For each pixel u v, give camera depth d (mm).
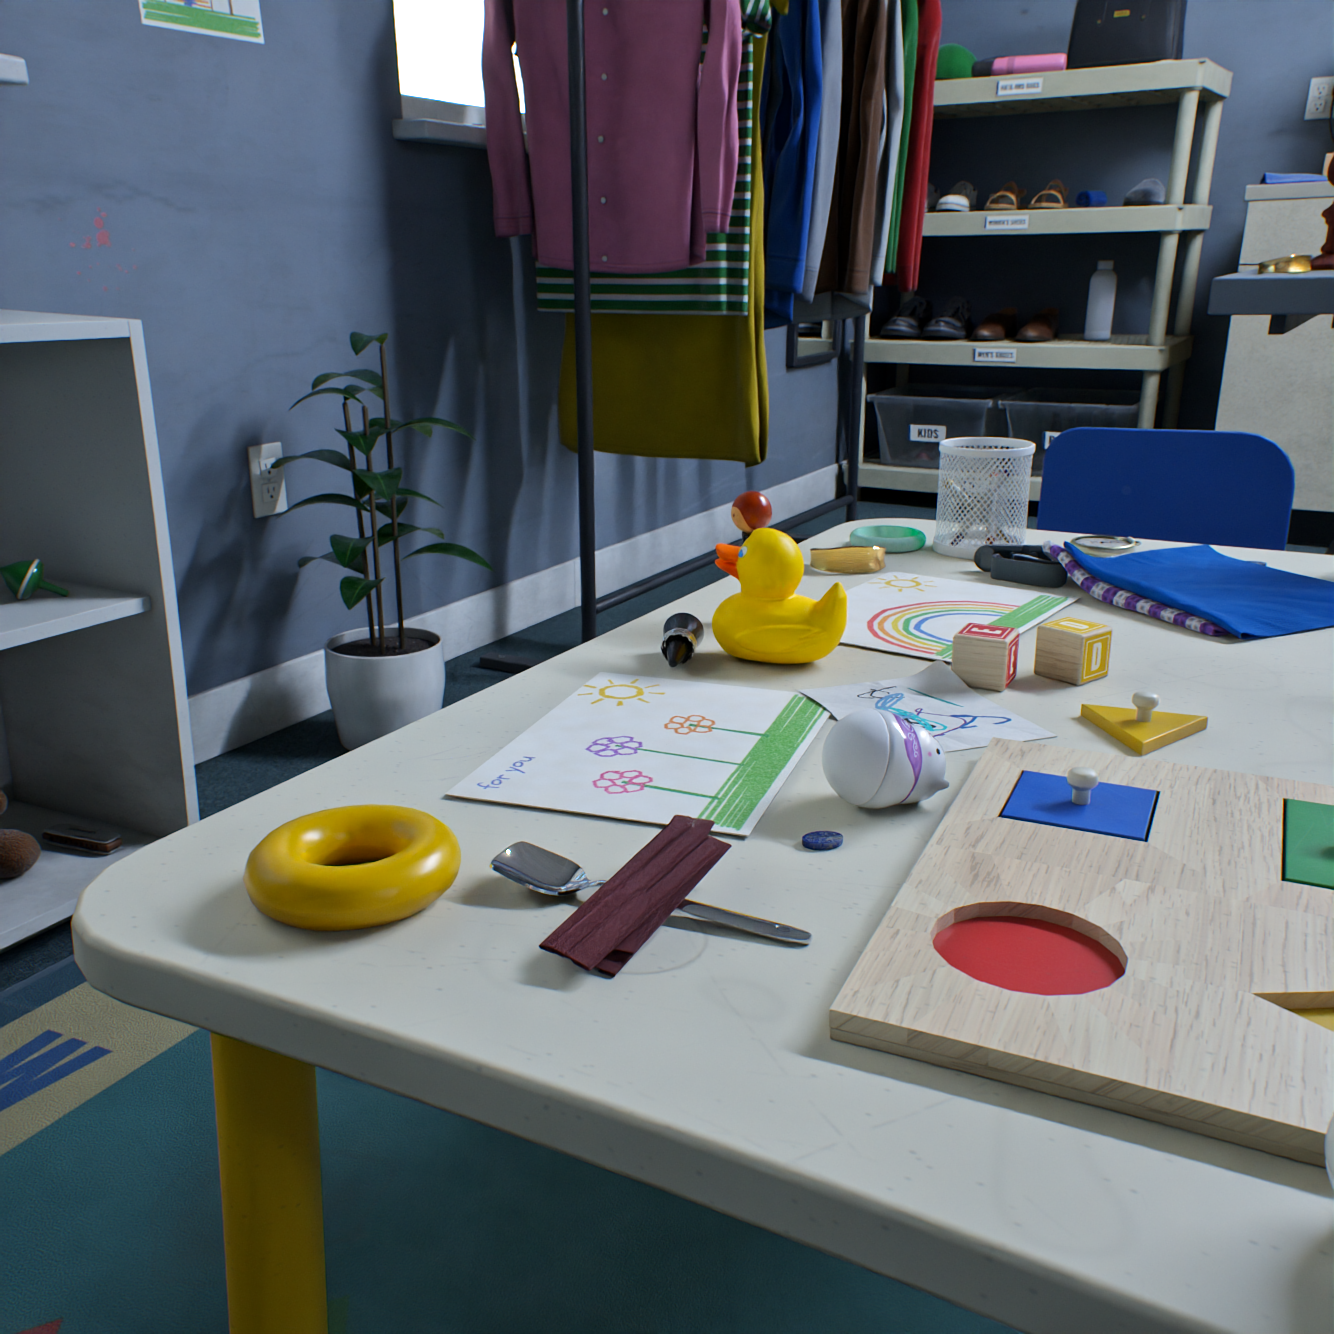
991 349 4013
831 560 1164
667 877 571
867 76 2745
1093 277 4040
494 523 2787
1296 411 3593
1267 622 993
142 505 1633
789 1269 1114
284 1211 638
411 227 2451
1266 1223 407
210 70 2038
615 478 3187
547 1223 1162
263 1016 521
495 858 598
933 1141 436
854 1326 1061
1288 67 3950
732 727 789
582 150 2283
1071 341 4064
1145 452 1649
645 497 3326
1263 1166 431
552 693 856
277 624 2289
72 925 581
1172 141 4120
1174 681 884
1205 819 647
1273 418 3621
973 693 855
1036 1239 397
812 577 1154
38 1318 1085
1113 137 4188
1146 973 512
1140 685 876
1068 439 1677
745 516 982
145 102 1949
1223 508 1628
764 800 687
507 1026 496
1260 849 617
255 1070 615
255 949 551
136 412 1597
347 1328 1062
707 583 3312
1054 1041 469
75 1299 1100
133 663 1713
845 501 3579
